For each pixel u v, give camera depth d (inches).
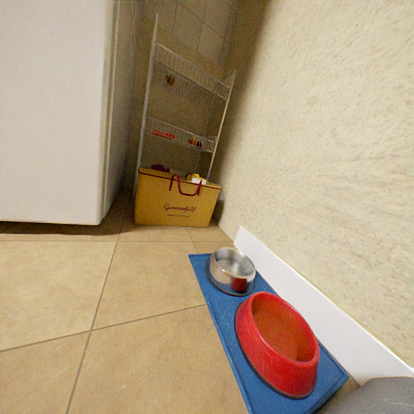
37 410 6.03
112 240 17.10
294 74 18.39
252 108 25.13
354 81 12.80
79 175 14.01
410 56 10.13
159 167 32.11
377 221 10.58
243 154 25.84
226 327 11.18
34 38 10.25
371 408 4.65
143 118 24.87
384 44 11.37
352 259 11.53
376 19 11.98
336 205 12.88
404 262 9.33
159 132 28.21
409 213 9.39
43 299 9.73
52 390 6.57
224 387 8.17
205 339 10.14
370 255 10.69
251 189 22.91
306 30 17.62
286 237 16.72
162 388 7.51
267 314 12.92
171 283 13.72
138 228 21.05
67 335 8.40
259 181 21.57
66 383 6.85
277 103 20.29
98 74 12.12
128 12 16.51
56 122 12.14
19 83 10.68
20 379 6.61
